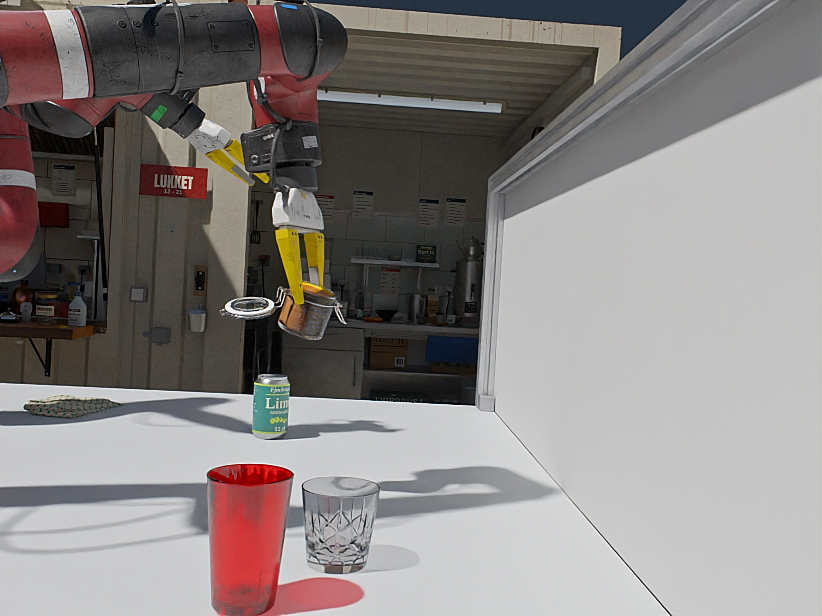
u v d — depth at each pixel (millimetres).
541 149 1374
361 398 6284
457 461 1415
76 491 1106
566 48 3889
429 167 6278
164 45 867
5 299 4035
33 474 1182
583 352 1180
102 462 1271
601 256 1113
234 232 3761
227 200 3754
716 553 704
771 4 631
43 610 731
